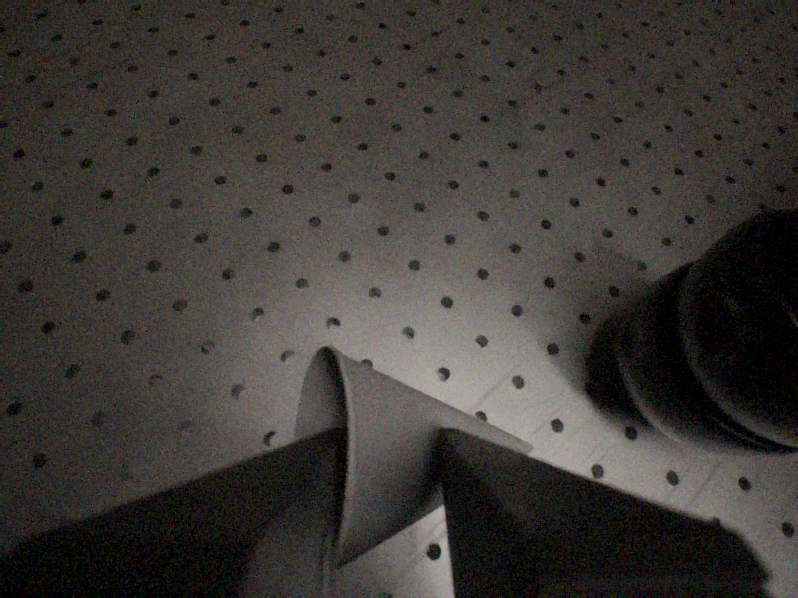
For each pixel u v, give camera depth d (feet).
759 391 0.369
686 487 0.592
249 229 0.680
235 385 0.583
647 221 0.773
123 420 0.550
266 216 0.692
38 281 0.609
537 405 0.617
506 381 0.626
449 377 0.619
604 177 0.804
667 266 0.738
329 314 0.638
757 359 0.360
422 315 0.653
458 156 0.785
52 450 0.526
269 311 0.630
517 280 0.695
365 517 0.366
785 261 0.489
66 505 0.505
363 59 0.860
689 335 0.430
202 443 0.550
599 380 0.642
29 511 0.498
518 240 0.726
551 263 0.715
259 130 0.760
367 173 0.748
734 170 0.851
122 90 0.764
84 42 0.802
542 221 0.752
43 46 0.788
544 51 0.931
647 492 0.584
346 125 0.786
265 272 0.653
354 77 0.837
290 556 0.189
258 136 0.755
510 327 0.661
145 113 0.749
